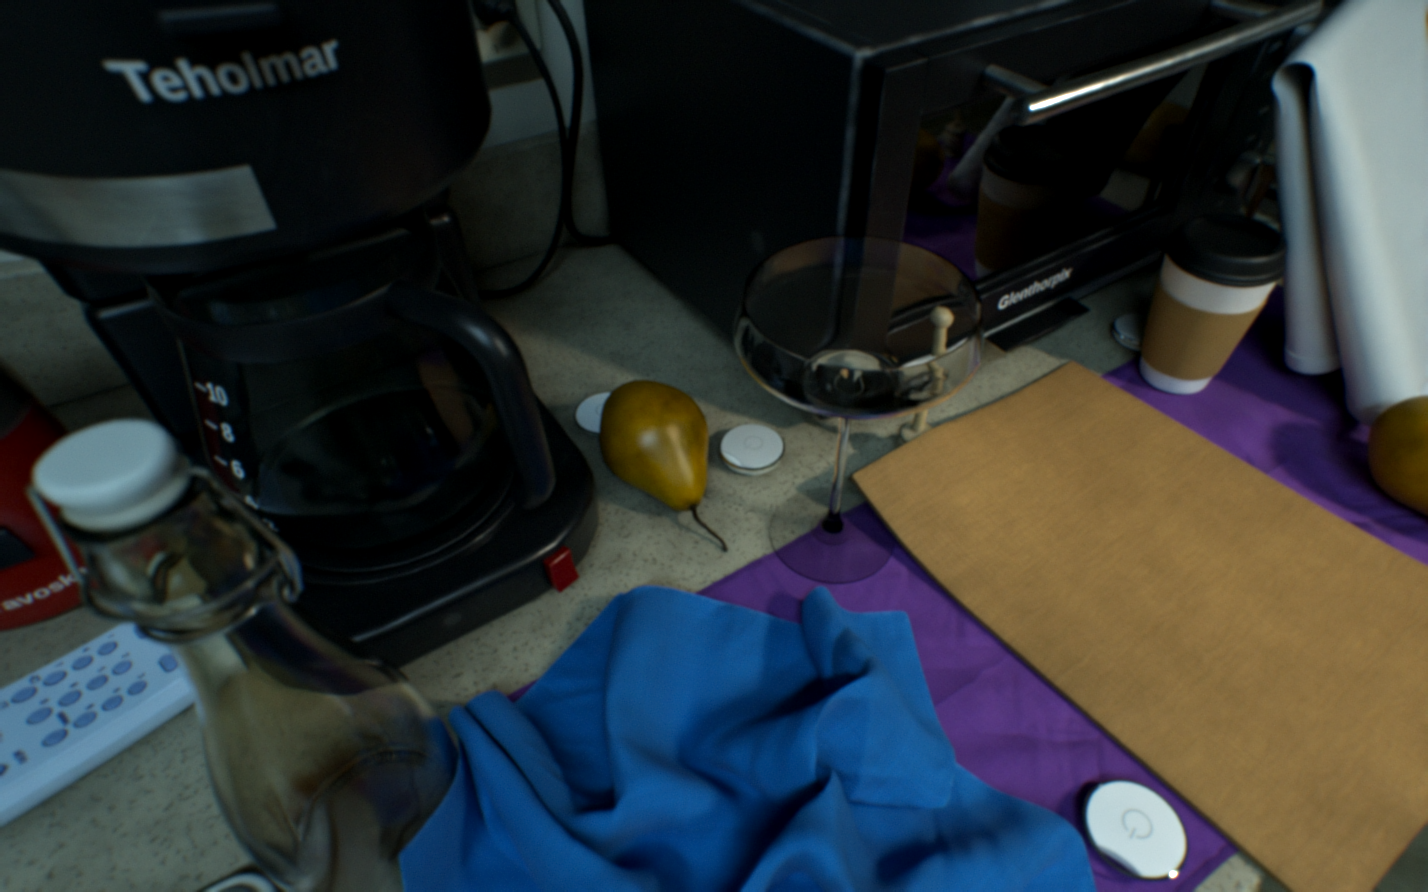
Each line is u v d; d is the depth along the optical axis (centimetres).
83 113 22.5
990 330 54.2
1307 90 46.4
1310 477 50.6
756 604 44.0
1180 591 44.1
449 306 32.4
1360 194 45.9
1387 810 36.4
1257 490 49.4
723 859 34.3
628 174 60.3
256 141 24.1
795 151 42.6
